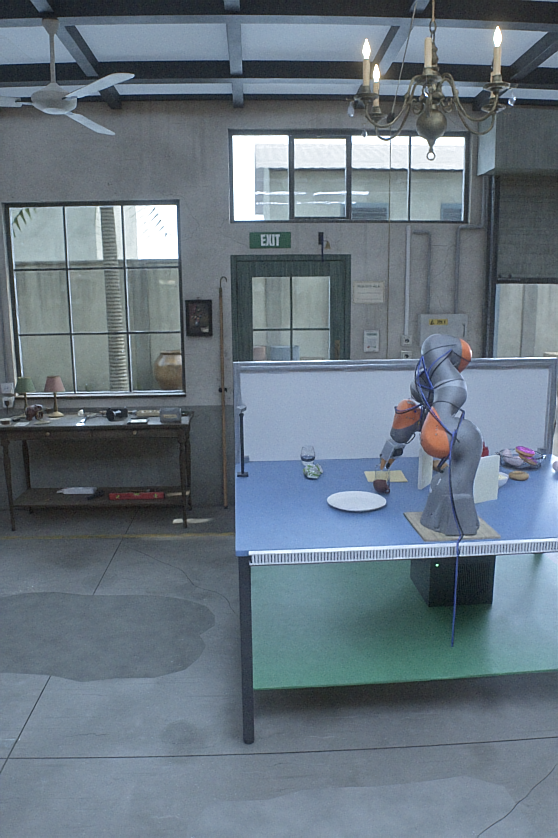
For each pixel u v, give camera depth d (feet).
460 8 10.535
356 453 11.990
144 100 15.806
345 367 11.530
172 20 10.577
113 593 12.629
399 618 10.031
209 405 17.449
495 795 7.257
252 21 10.682
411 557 7.751
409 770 7.721
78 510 17.666
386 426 11.931
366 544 7.823
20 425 15.538
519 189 16.555
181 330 17.254
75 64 13.355
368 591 10.987
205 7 10.365
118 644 10.723
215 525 16.443
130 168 16.178
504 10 10.567
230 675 9.822
